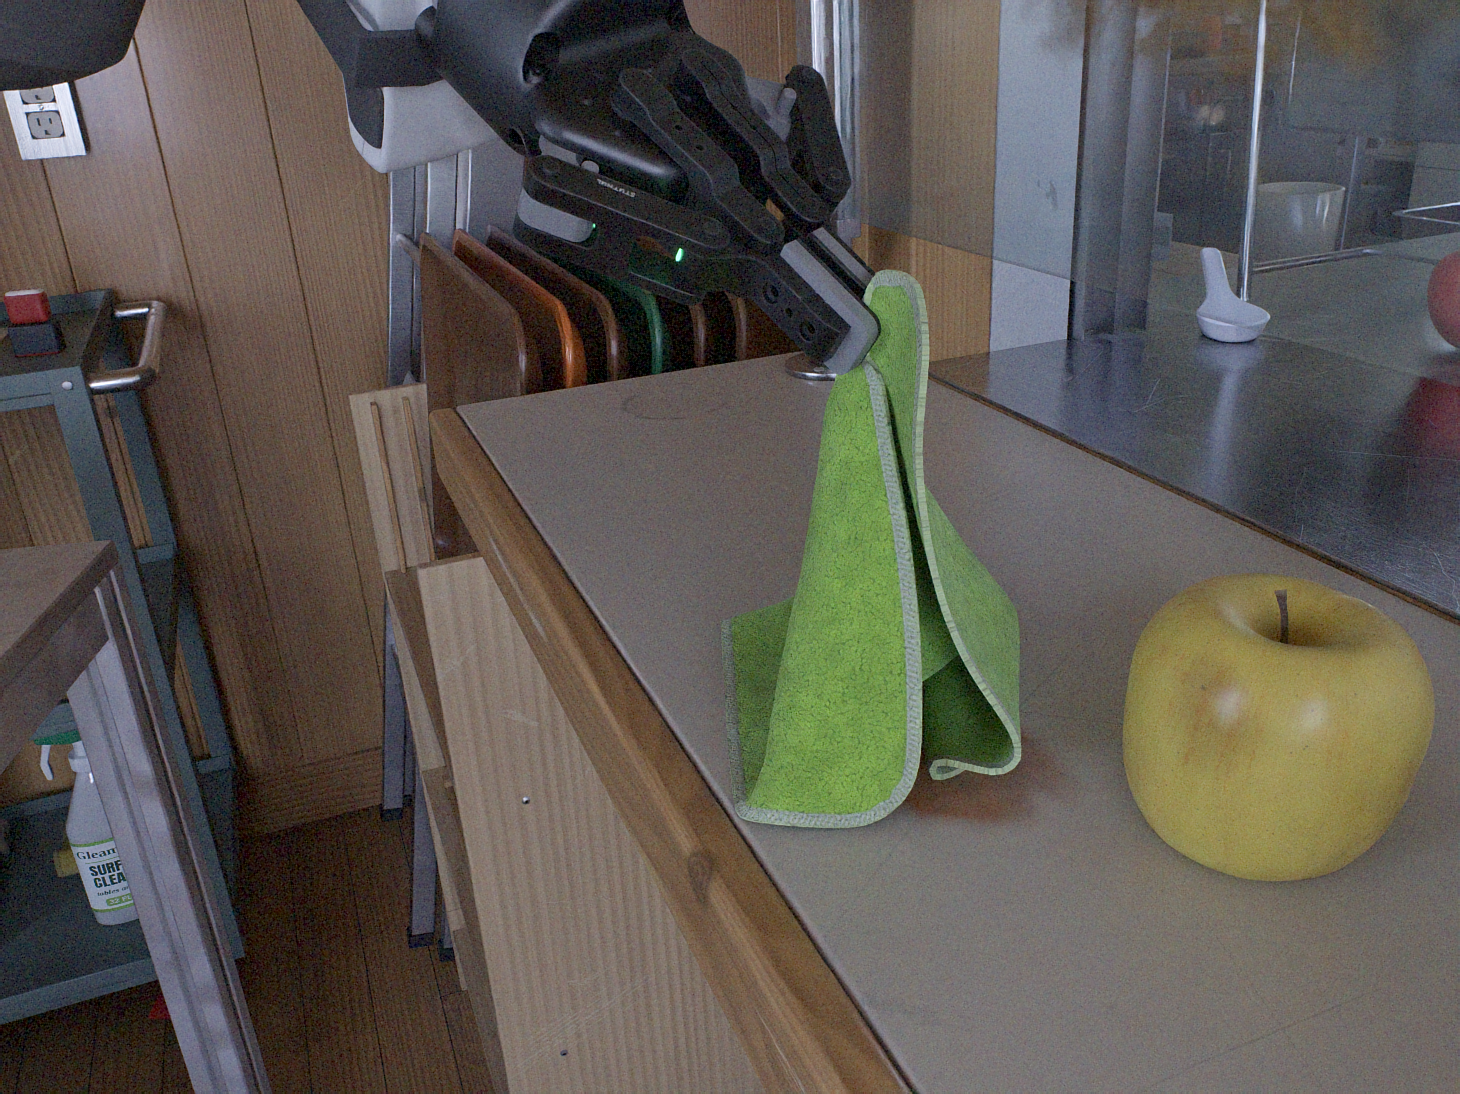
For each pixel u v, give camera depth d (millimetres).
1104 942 301
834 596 362
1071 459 614
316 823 1915
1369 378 711
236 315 1623
